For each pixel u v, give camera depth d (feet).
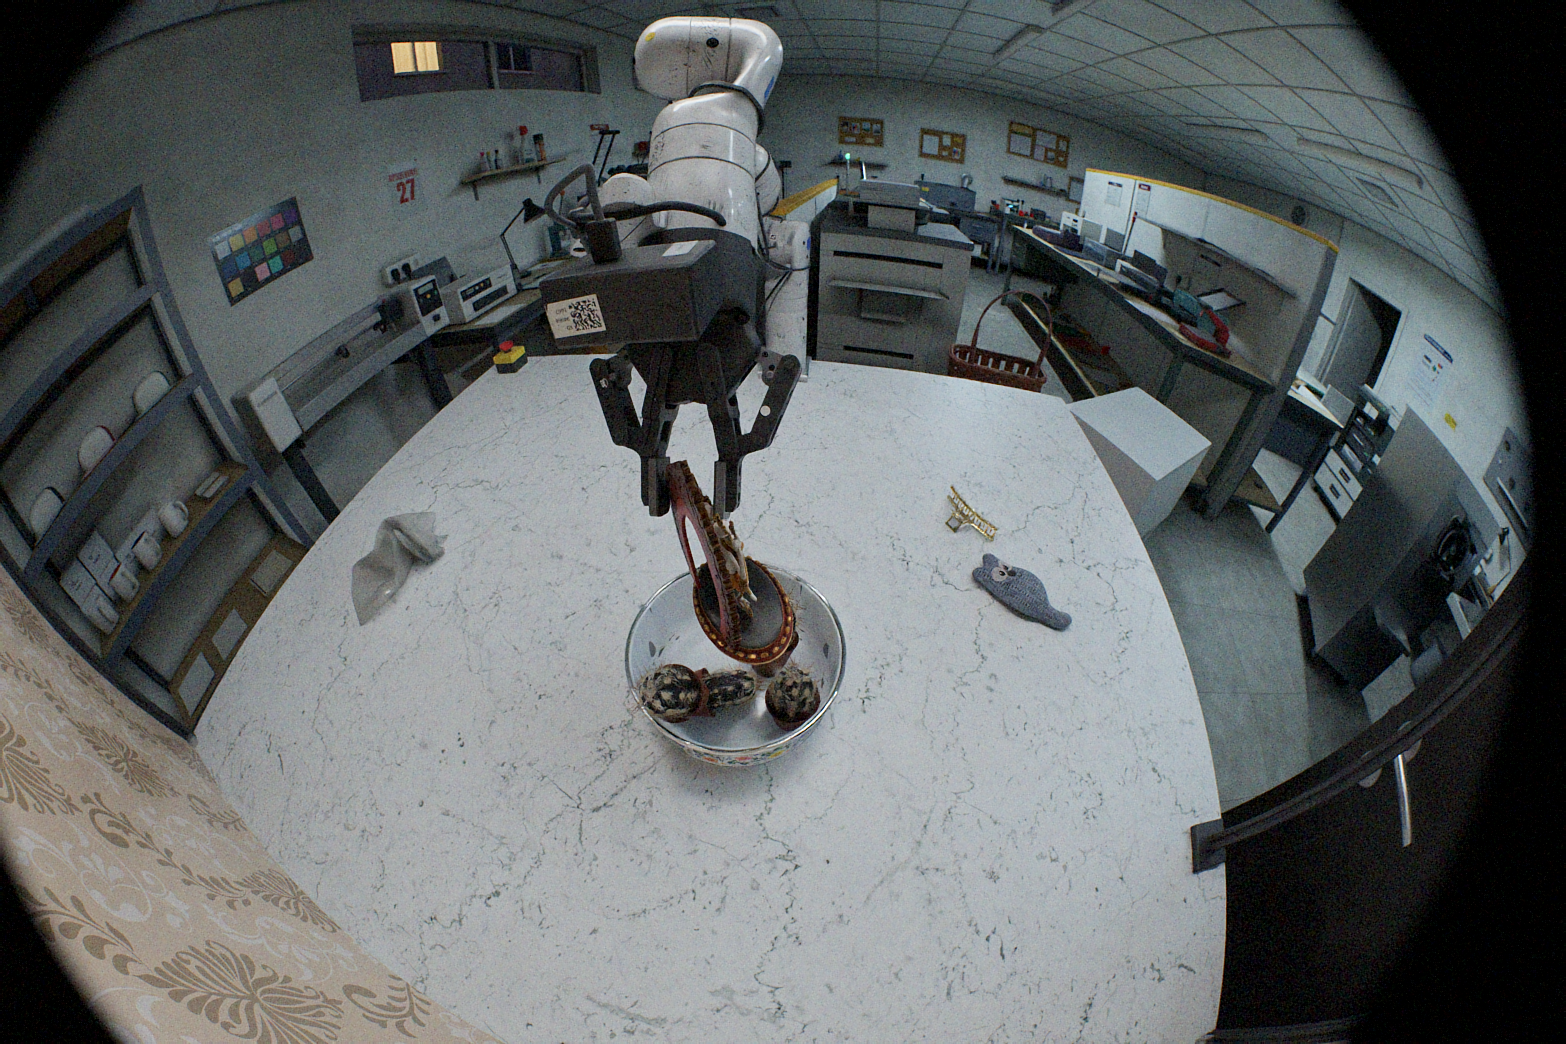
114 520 1.652
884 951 0.916
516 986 0.825
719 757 1.267
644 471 0.930
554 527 2.264
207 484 2.698
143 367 1.755
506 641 1.781
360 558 2.175
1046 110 11.109
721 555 0.743
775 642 0.997
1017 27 4.675
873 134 14.824
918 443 2.619
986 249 17.011
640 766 1.409
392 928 0.879
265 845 0.944
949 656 1.629
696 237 0.711
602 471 2.572
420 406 6.262
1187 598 4.404
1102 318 9.301
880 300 5.784
